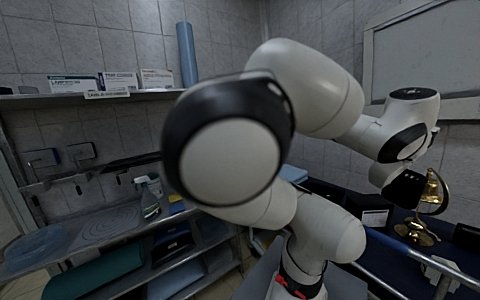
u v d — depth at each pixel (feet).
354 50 2.648
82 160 2.643
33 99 1.709
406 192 1.208
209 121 0.237
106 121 2.787
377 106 2.343
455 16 1.495
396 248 1.010
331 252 0.727
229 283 3.468
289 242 1.137
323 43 3.127
